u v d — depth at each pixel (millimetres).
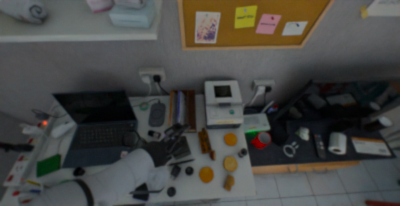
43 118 806
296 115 975
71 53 702
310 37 703
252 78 926
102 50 698
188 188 700
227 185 695
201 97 964
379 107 945
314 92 759
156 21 442
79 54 709
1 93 911
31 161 725
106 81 875
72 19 438
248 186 710
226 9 566
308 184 1388
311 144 1024
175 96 899
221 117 759
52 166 726
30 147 729
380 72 948
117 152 760
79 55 714
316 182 1398
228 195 689
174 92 911
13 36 395
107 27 422
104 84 896
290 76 931
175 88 966
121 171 310
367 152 1002
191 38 660
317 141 1019
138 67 799
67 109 754
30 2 388
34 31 406
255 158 969
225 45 700
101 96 720
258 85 928
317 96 793
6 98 954
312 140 1039
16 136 1159
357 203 1320
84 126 831
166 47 704
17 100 978
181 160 763
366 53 807
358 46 764
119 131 820
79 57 724
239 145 809
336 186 1385
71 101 724
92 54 714
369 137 1060
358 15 626
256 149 999
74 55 713
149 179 350
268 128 1042
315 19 619
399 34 717
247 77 916
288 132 1054
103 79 860
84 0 495
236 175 733
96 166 740
